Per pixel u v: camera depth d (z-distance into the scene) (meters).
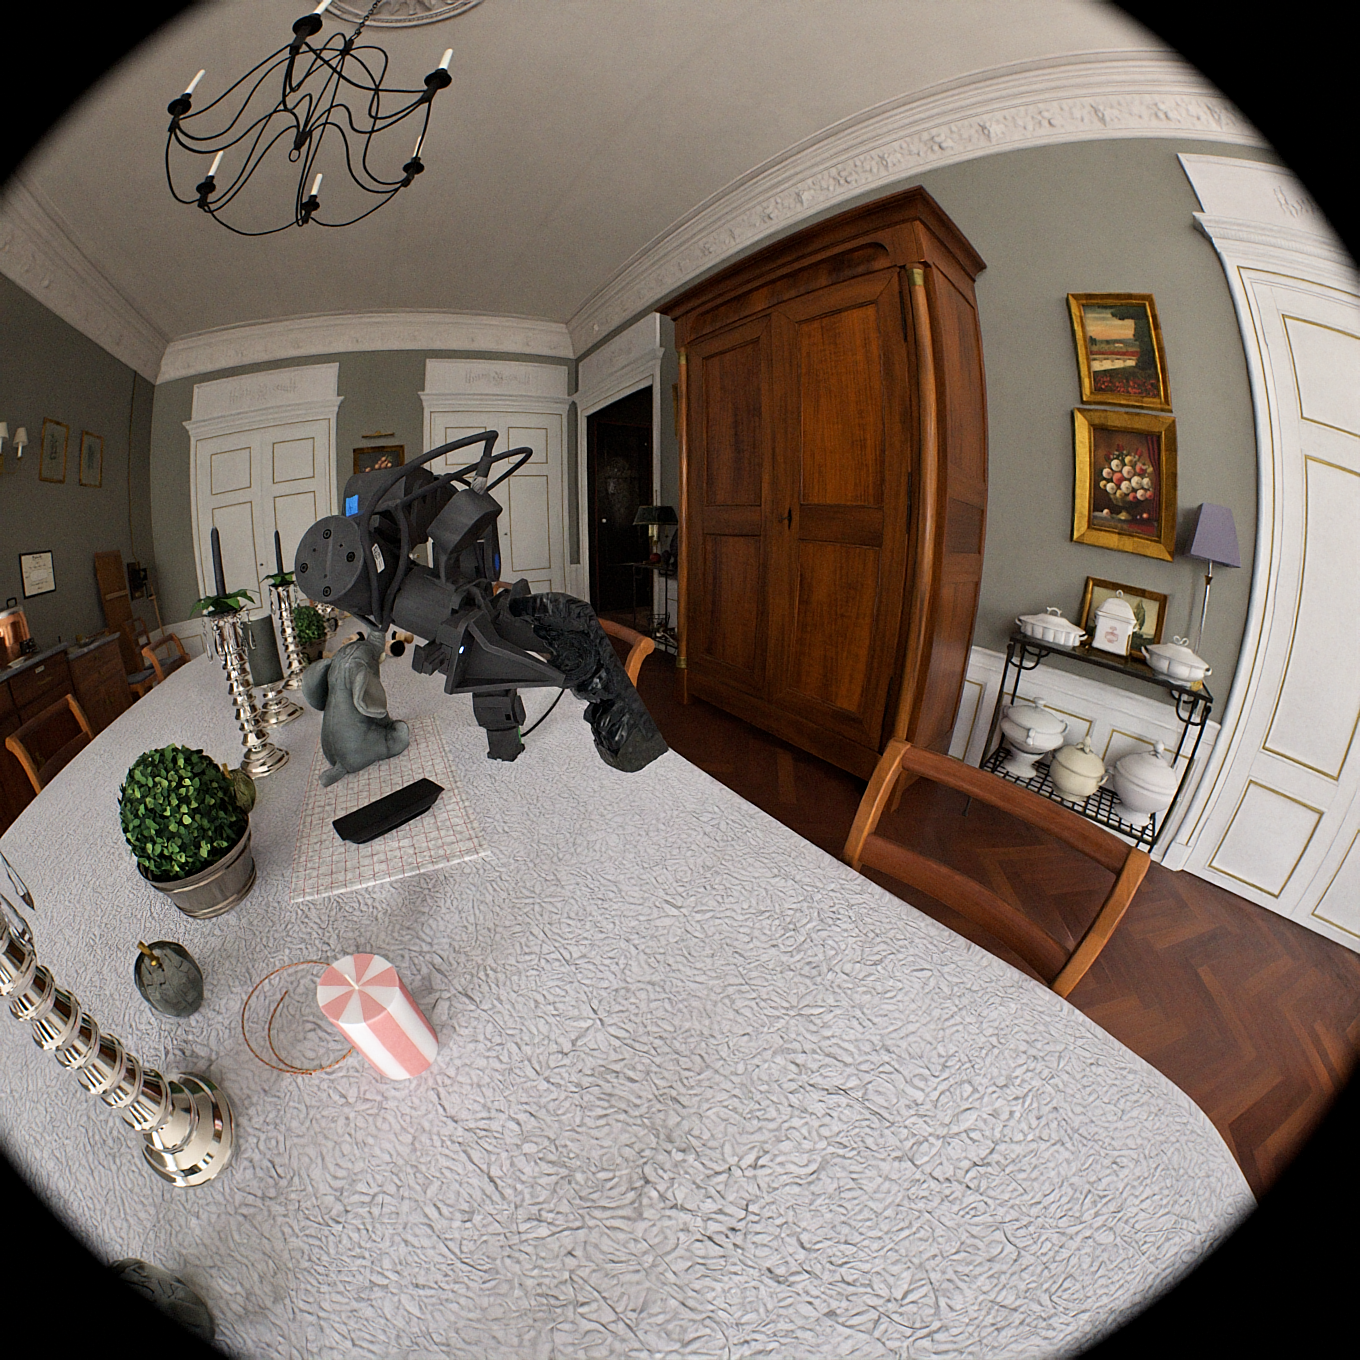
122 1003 0.161
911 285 1.102
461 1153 0.184
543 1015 0.322
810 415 1.712
